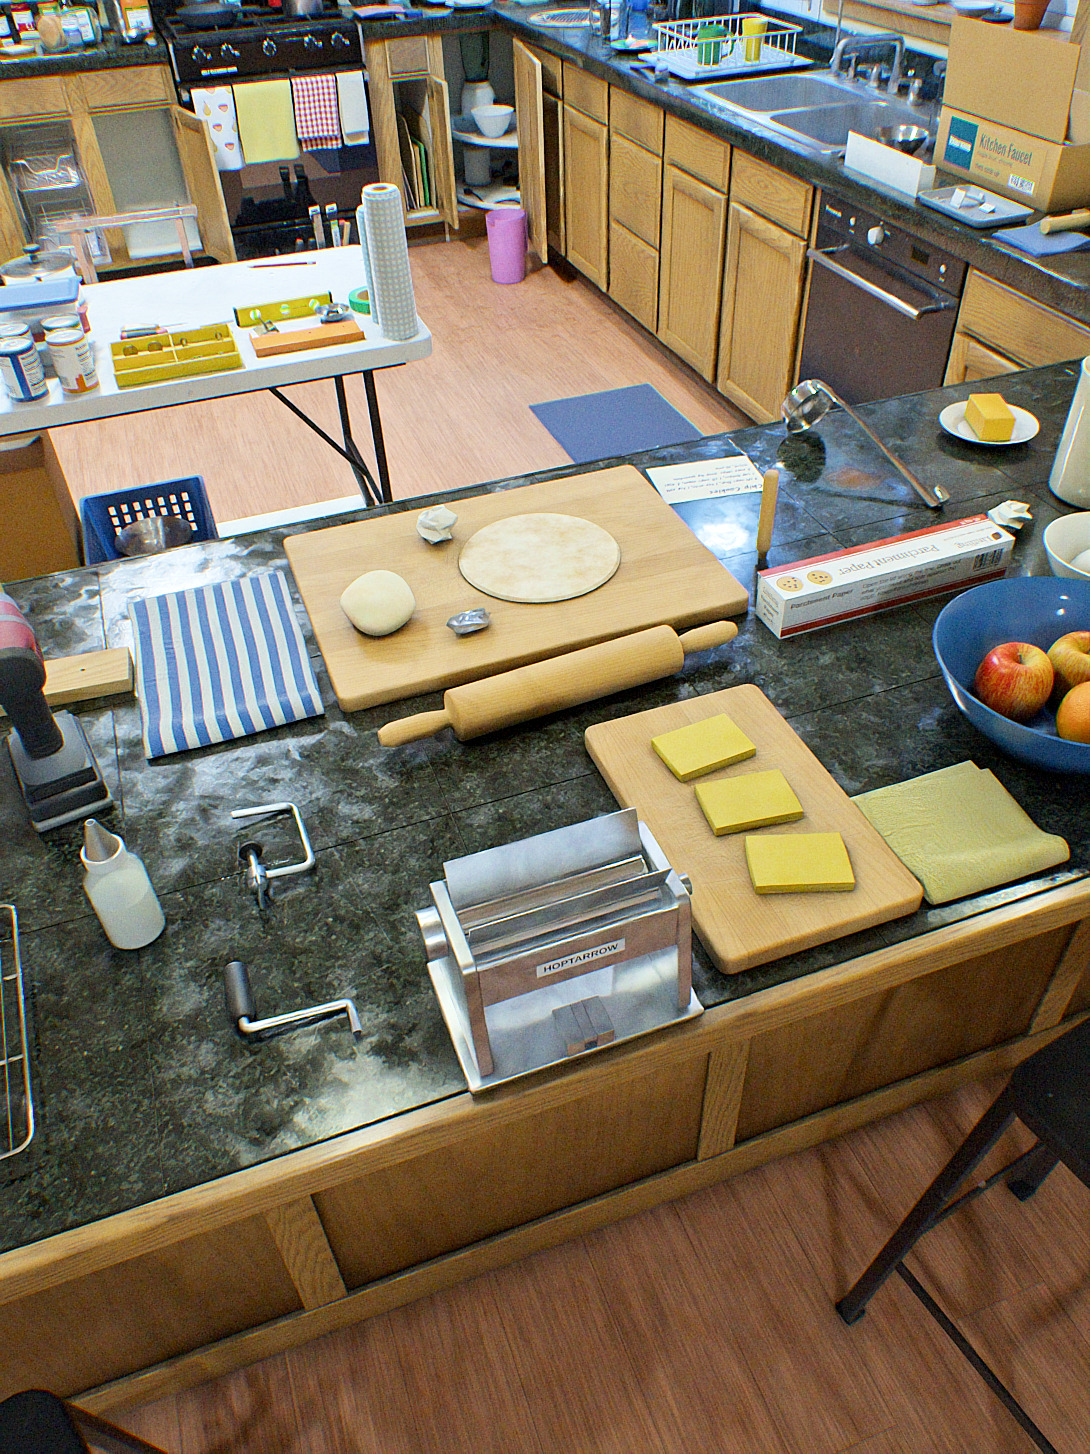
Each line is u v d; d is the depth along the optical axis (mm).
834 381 2955
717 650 1259
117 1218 786
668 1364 1534
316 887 1012
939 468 1556
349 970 941
